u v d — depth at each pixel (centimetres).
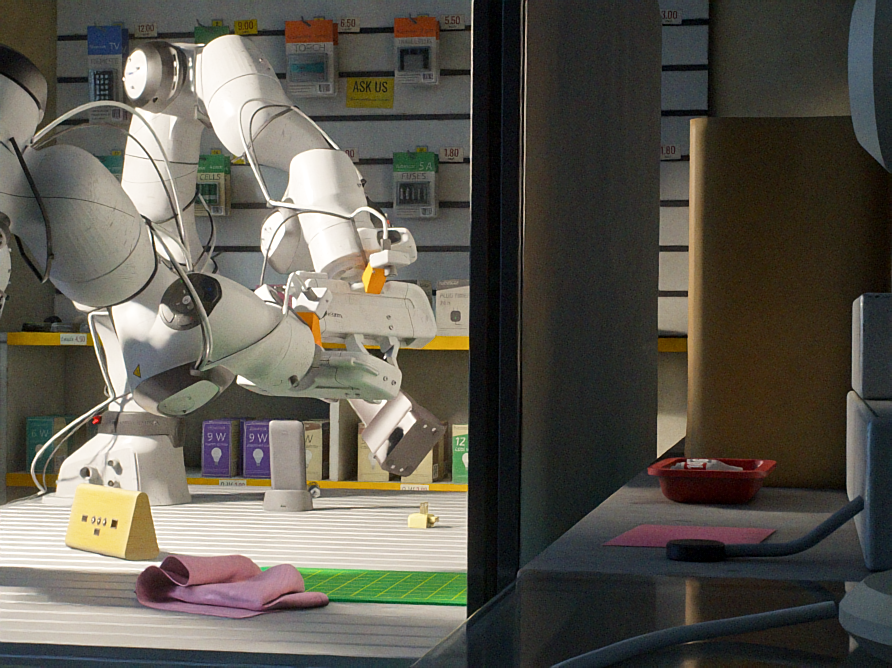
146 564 203.7
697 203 128.8
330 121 374.9
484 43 145.5
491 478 146.4
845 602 62.1
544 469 153.1
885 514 81.8
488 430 146.4
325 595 172.8
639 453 249.4
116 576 193.5
